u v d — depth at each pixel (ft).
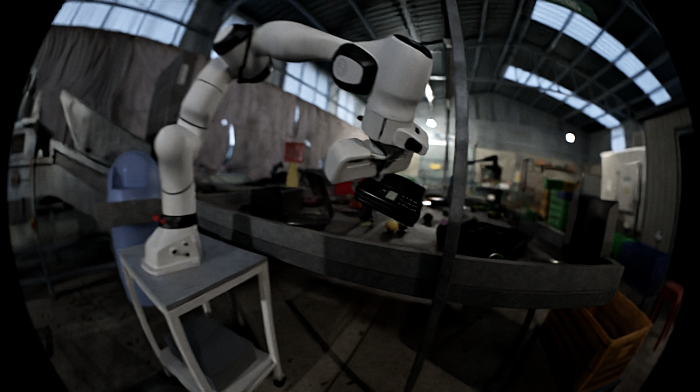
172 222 1.487
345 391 2.342
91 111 2.087
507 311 4.148
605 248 1.130
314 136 19.879
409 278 1.702
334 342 3.501
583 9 2.002
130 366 1.264
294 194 3.863
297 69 17.008
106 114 4.379
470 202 6.802
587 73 10.335
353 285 5.883
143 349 1.796
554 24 8.286
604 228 1.268
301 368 2.734
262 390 2.101
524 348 2.684
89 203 2.416
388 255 1.761
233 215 2.534
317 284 5.765
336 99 24.167
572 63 10.791
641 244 2.131
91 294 1.984
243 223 2.457
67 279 1.573
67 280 1.548
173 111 4.466
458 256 1.573
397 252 1.729
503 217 4.642
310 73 18.930
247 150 12.928
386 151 1.374
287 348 3.164
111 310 2.085
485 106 28.226
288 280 5.788
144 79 5.762
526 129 25.803
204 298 1.290
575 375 1.026
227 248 2.142
